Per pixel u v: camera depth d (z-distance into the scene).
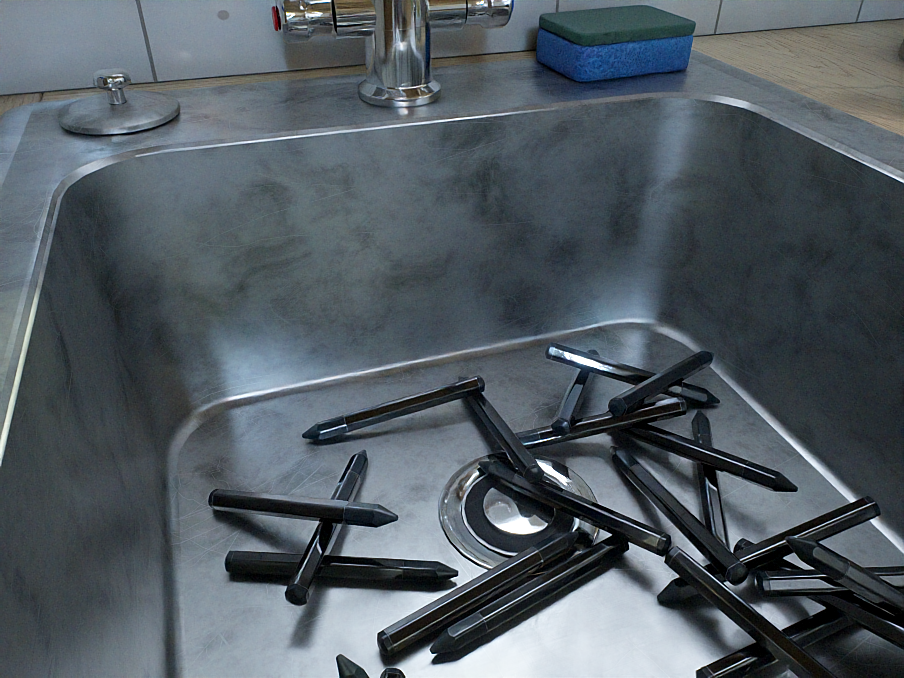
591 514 0.385
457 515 0.405
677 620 0.354
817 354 0.433
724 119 0.474
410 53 0.439
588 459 0.443
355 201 0.446
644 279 0.545
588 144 0.478
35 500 0.222
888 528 0.398
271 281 0.454
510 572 0.363
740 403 0.487
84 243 0.368
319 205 0.440
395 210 0.457
